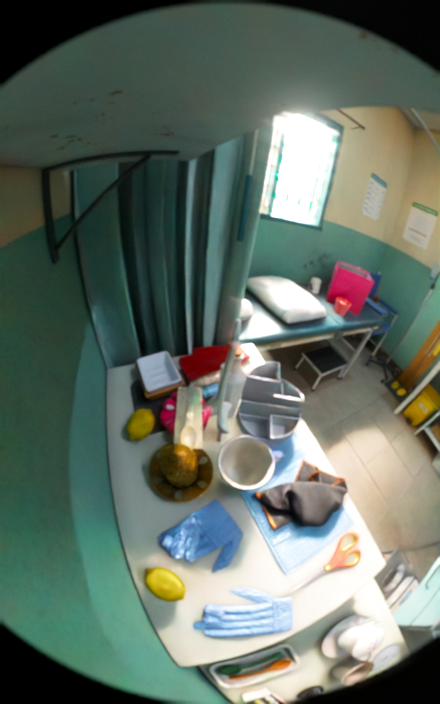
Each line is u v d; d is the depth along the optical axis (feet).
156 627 0.395
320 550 0.831
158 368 1.707
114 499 0.967
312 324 3.680
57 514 0.412
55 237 0.709
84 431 0.925
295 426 1.428
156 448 1.281
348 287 4.125
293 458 1.323
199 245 1.667
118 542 0.754
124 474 1.103
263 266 4.712
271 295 3.697
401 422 4.830
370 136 2.607
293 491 1.052
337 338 3.981
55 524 0.372
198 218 1.459
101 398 1.401
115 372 1.709
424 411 4.271
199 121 0.311
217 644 0.346
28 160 0.256
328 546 0.852
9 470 0.287
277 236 4.262
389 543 2.341
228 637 0.393
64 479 0.562
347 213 4.291
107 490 0.957
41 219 0.558
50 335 0.726
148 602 0.525
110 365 1.924
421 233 4.145
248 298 4.116
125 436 1.301
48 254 0.685
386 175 3.557
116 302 1.497
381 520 2.805
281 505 1.041
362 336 7.652
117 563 0.604
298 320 3.508
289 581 0.696
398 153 2.961
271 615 0.506
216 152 0.978
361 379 6.063
